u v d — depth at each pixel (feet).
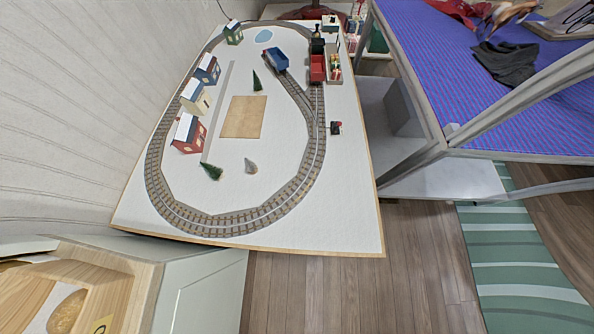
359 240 1.371
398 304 2.583
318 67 2.249
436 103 1.344
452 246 2.930
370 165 1.695
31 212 0.957
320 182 1.632
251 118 2.048
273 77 2.424
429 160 1.422
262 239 1.416
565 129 1.158
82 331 0.538
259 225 1.446
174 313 0.984
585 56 0.513
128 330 0.689
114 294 0.680
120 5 1.460
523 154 1.093
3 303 0.625
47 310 0.699
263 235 1.431
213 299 1.522
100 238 1.244
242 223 1.487
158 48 2.061
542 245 2.739
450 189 2.725
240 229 1.437
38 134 0.985
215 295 1.566
